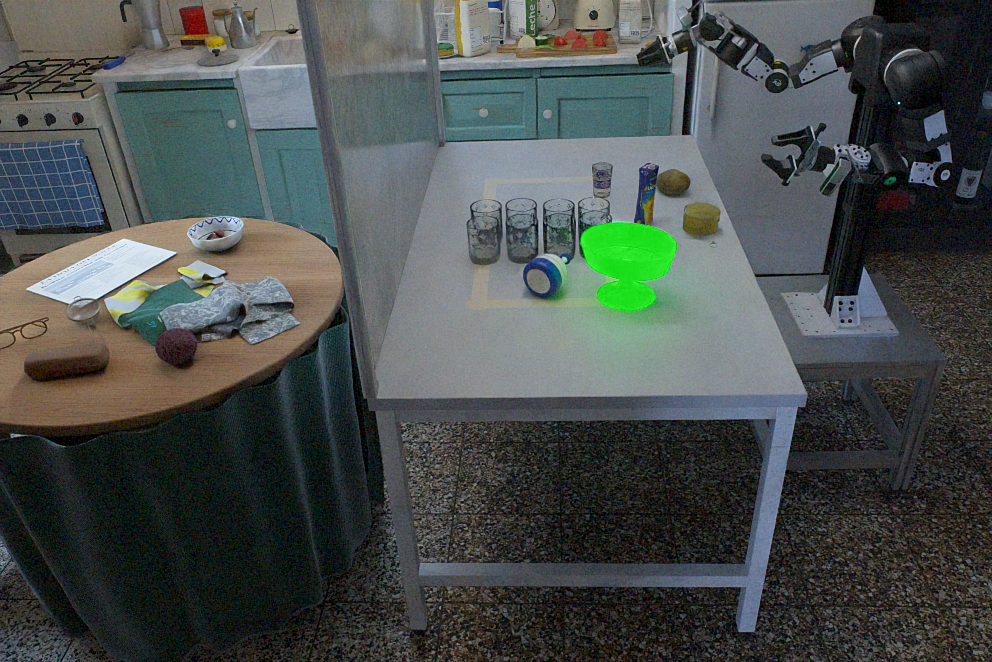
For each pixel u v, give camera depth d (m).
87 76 3.372
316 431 1.861
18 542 1.788
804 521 2.261
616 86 2.999
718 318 1.782
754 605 1.897
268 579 1.897
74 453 1.527
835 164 1.767
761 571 1.834
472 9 2.921
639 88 2.999
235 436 1.672
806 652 1.922
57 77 3.381
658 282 1.924
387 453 1.691
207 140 3.190
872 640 1.940
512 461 2.521
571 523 2.295
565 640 1.980
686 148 2.625
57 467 1.583
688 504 2.335
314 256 2.093
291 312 1.866
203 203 3.339
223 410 1.613
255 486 1.777
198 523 1.731
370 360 1.552
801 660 1.905
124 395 1.629
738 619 1.950
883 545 2.177
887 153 1.802
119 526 1.659
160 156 3.238
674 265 1.989
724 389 1.573
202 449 1.640
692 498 2.354
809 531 2.230
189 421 1.599
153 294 1.930
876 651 1.915
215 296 1.879
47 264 2.127
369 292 1.642
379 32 1.783
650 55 2.099
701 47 2.855
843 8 2.750
